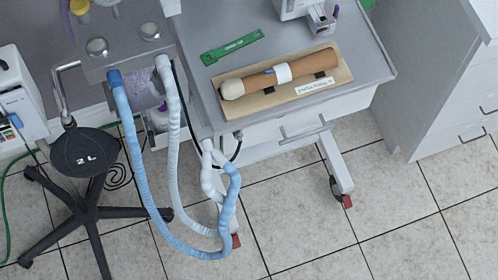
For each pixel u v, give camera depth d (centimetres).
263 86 144.4
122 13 133.9
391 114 217.2
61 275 210.8
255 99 145.9
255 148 211.8
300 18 156.1
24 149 225.5
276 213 220.8
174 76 140.0
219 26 154.7
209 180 140.3
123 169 225.8
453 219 220.9
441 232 219.1
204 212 220.5
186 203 221.5
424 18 171.7
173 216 216.2
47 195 221.4
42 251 206.2
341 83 148.0
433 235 218.6
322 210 221.5
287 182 225.1
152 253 214.6
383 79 150.3
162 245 215.8
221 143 158.8
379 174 226.9
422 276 213.1
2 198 219.4
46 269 211.4
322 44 151.8
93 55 128.7
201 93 146.9
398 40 192.7
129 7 134.5
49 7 166.0
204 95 147.6
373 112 233.3
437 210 222.1
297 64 144.7
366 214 221.2
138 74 141.1
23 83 113.2
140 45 131.0
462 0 149.3
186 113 150.1
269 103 145.6
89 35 131.8
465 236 218.6
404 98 202.5
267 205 221.9
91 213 206.9
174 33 166.5
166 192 222.9
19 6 160.7
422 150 210.0
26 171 215.4
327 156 212.0
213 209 220.9
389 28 196.1
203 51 152.0
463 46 156.4
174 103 131.2
